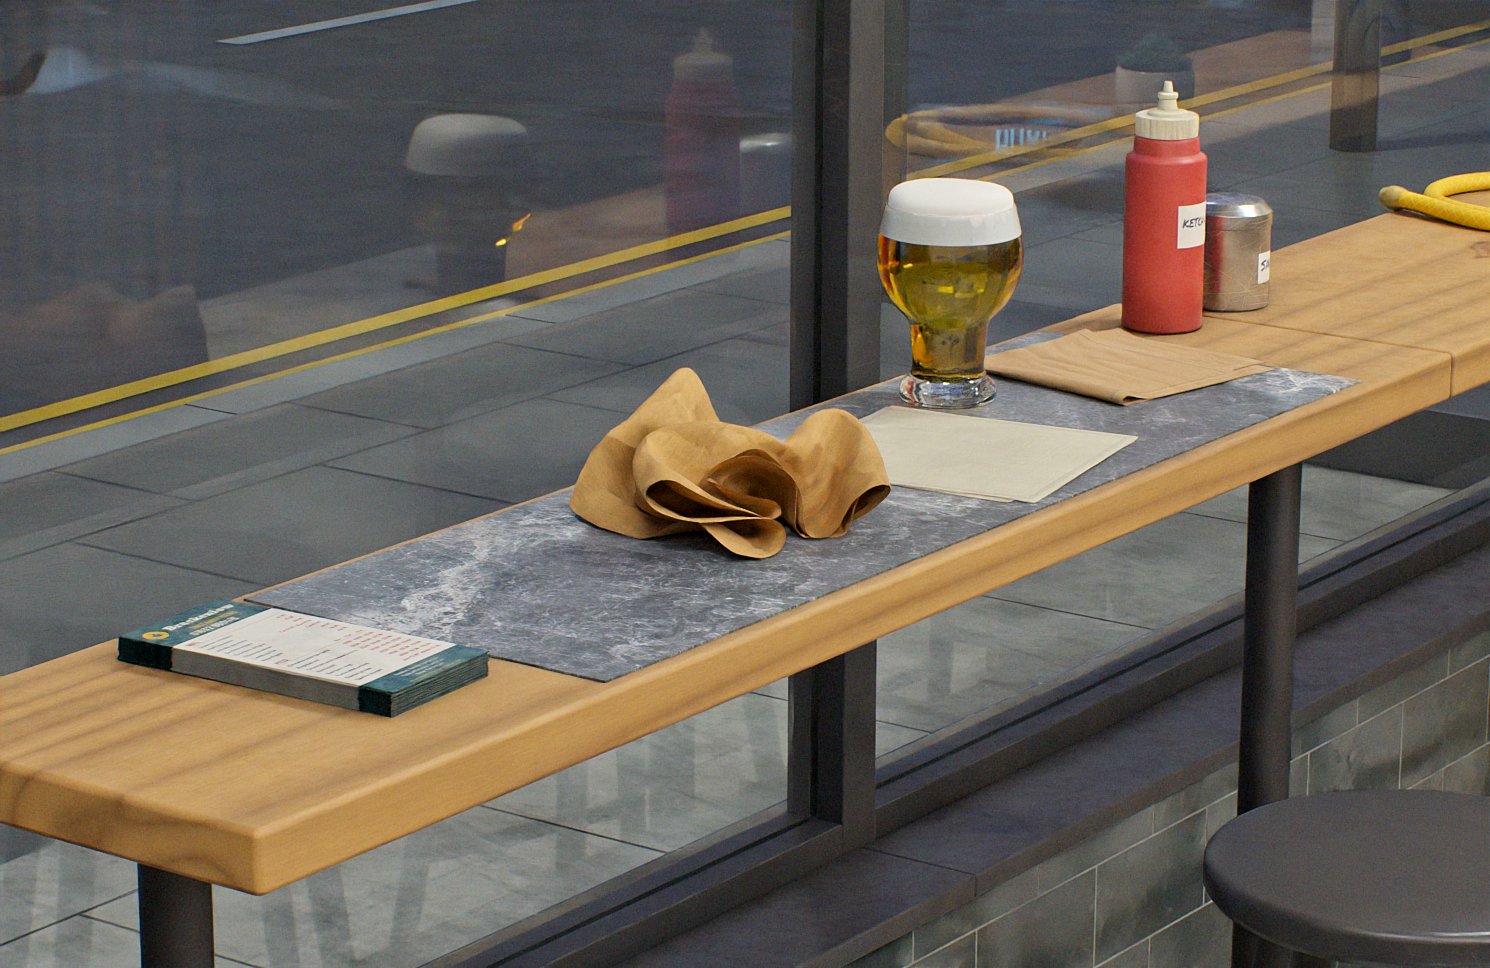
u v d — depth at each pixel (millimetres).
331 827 2364
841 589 2775
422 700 2533
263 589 2771
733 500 2896
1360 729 4233
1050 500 2987
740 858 3556
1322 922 3030
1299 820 3239
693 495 2847
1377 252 3831
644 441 2876
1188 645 4150
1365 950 3015
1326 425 3279
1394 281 3711
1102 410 3243
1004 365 3365
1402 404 3382
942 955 3634
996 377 3347
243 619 2648
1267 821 3235
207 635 2614
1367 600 4405
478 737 2474
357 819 2382
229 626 2633
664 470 2835
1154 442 3148
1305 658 4204
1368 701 4238
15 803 2424
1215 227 3568
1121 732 3975
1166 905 3954
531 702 2539
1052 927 3783
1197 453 3125
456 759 2448
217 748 2451
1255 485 3557
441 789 2440
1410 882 3112
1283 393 3299
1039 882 3752
